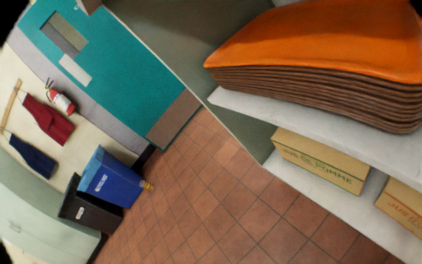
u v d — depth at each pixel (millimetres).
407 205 181
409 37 72
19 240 630
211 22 362
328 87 145
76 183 1138
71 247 1072
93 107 1243
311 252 454
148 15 281
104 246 1333
